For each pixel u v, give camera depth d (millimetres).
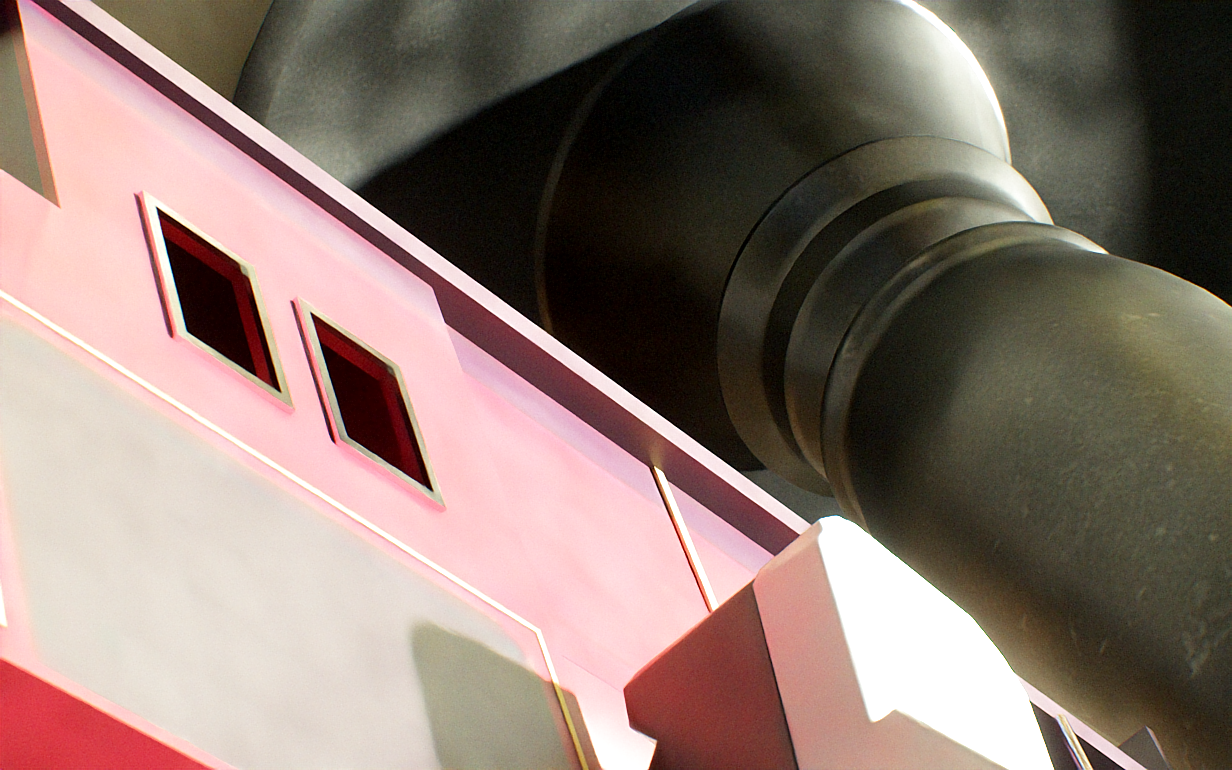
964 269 330
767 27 380
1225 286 423
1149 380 297
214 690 130
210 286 184
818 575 152
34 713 117
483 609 160
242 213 171
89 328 145
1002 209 353
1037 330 309
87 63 168
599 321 384
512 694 155
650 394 386
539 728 155
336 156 369
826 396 337
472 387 187
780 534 212
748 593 156
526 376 196
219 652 133
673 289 372
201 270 183
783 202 356
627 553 189
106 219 155
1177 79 411
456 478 170
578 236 382
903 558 318
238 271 165
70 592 126
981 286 322
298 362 163
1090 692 289
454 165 379
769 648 152
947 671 155
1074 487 293
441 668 150
